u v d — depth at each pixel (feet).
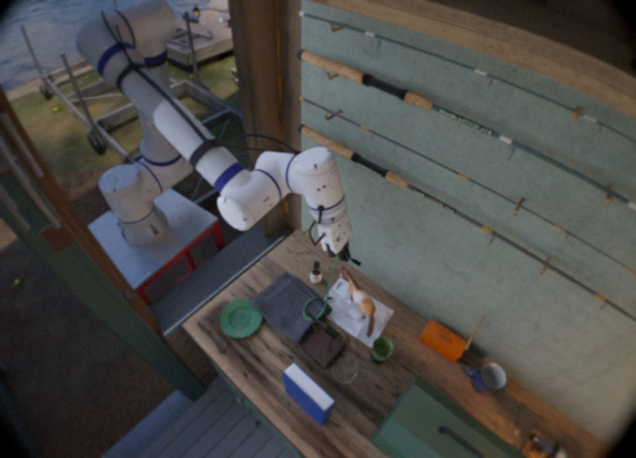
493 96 1.961
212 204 8.940
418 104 2.188
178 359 4.648
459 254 2.901
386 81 2.425
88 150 10.607
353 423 3.075
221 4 24.344
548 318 2.585
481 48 1.140
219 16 15.959
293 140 3.770
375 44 2.306
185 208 4.797
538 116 1.839
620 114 1.514
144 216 4.143
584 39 1.231
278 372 3.385
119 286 3.119
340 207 2.654
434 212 2.829
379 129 2.728
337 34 2.468
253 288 4.034
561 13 1.523
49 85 12.700
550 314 2.549
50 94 13.414
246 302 3.858
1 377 5.606
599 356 2.395
